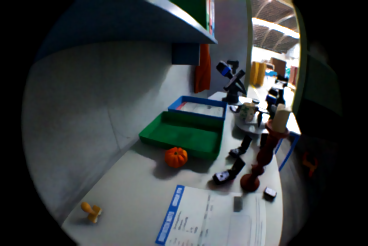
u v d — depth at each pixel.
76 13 0.059
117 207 0.285
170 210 0.298
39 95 0.157
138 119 0.644
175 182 0.389
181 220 0.270
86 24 0.112
